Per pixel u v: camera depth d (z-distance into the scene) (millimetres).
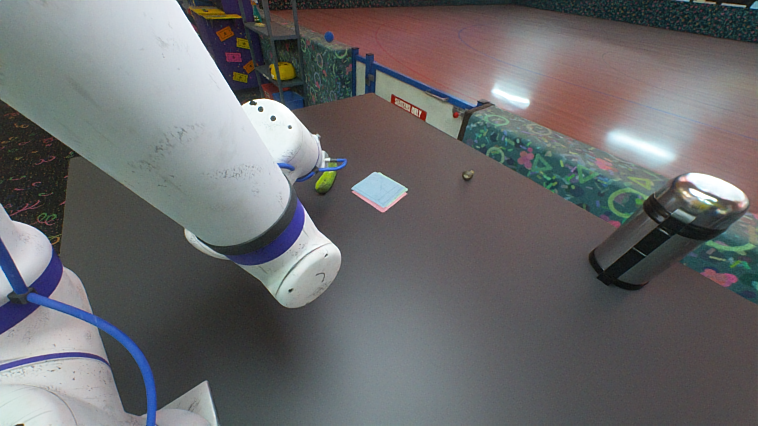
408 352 509
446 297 599
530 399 465
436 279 632
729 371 520
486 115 1378
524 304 598
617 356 528
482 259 684
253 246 241
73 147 143
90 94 120
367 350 507
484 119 1352
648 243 551
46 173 2167
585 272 674
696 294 646
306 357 492
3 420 190
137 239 664
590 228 794
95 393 258
